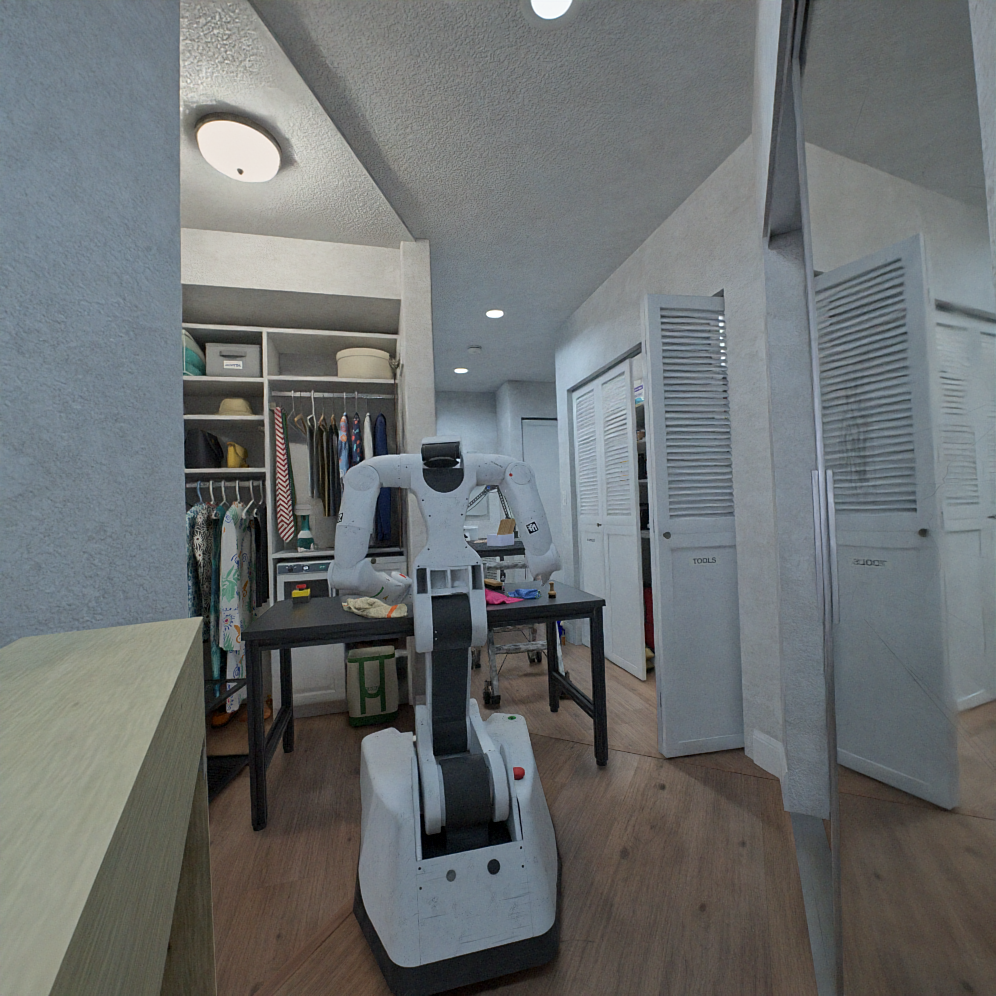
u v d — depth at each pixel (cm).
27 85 69.8
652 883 133.3
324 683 253.1
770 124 117.7
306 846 153.6
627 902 127.2
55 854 18.7
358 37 142.1
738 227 194.4
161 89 87.3
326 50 145.7
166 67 88.1
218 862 147.2
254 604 265.7
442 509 136.1
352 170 195.2
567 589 223.9
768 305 164.8
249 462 280.6
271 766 204.5
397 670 296.1
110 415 78.5
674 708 198.6
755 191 185.0
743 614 199.0
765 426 184.8
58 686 38.6
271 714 259.2
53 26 72.7
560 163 199.2
